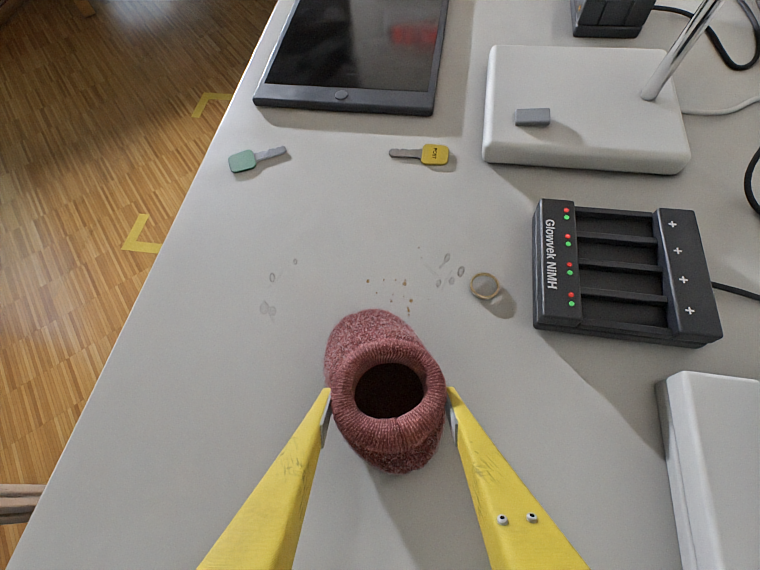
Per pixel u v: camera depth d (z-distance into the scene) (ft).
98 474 0.787
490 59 1.188
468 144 1.121
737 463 0.640
